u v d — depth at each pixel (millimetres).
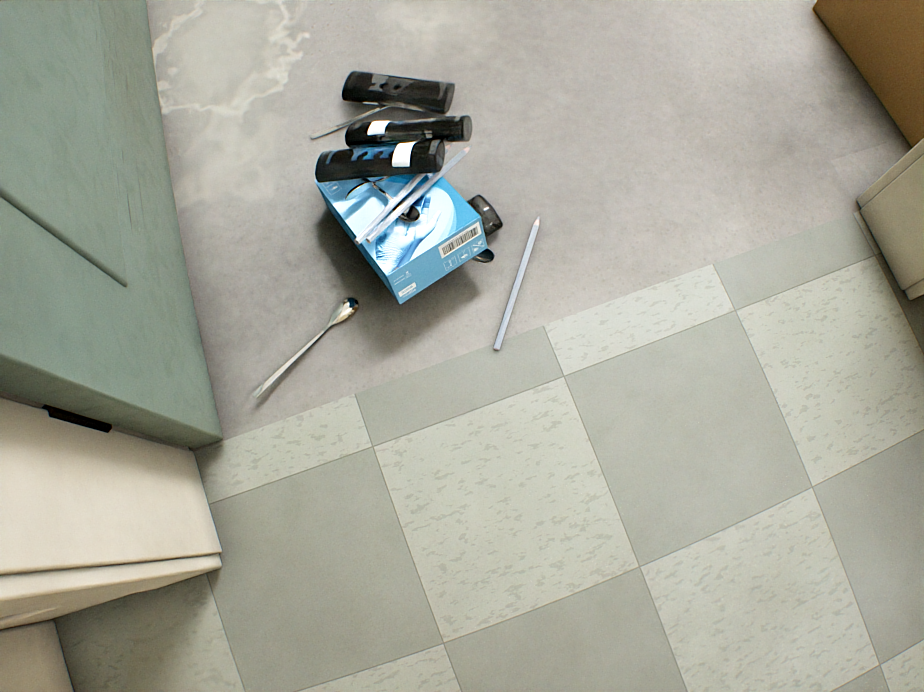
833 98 843
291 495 720
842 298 767
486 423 737
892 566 684
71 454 466
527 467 724
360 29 878
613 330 762
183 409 627
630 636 676
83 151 536
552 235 792
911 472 711
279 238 798
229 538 709
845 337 755
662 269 780
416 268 693
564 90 846
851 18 821
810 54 863
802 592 681
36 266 416
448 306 772
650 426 733
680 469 720
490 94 845
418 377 752
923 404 731
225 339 767
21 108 434
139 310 588
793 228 792
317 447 733
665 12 881
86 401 466
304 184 816
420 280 713
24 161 424
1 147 395
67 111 519
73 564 415
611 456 726
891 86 809
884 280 773
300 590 694
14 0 453
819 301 767
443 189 716
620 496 714
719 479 716
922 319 759
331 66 863
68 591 407
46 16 511
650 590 688
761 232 791
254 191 815
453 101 843
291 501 719
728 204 801
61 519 421
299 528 711
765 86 847
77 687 665
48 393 425
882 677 652
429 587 694
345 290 779
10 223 393
